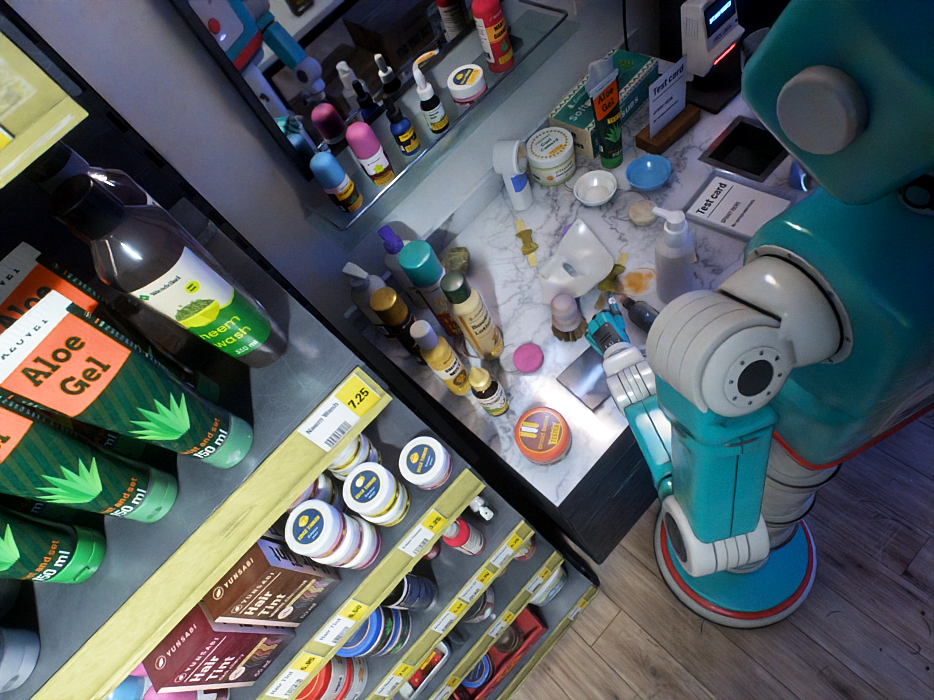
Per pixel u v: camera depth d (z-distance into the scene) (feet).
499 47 2.937
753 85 1.082
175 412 1.280
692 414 1.374
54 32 1.921
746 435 1.411
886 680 4.375
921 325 1.135
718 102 3.647
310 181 2.910
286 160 2.756
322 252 3.212
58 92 0.762
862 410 1.421
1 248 1.850
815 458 1.761
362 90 2.763
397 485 2.247
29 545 1.309
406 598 2.731
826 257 1.218
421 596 2.882
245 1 2.208
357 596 2.245
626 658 4.964
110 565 1.468
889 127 0.903
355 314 3.595
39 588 1.504
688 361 1.307
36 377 1.082
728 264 3.146
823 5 0.868
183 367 1.508
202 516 1.452
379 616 2.749
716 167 3.473
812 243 1.238
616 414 2.945
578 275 3.416
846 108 0.908
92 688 1.421
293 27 2.383
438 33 2.883
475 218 3.890
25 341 1.035
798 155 1.100
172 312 1.311
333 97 2.679
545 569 3.953
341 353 1.561
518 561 4.027
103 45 2.030
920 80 0.825
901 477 4.961
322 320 3.275
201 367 1.702
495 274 3.612
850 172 1.022
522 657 4.812
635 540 5.381
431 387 3.367
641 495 4.563
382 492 2.157
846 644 4.549
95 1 1.950
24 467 1.185
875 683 4.386
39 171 1.205
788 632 4.700
